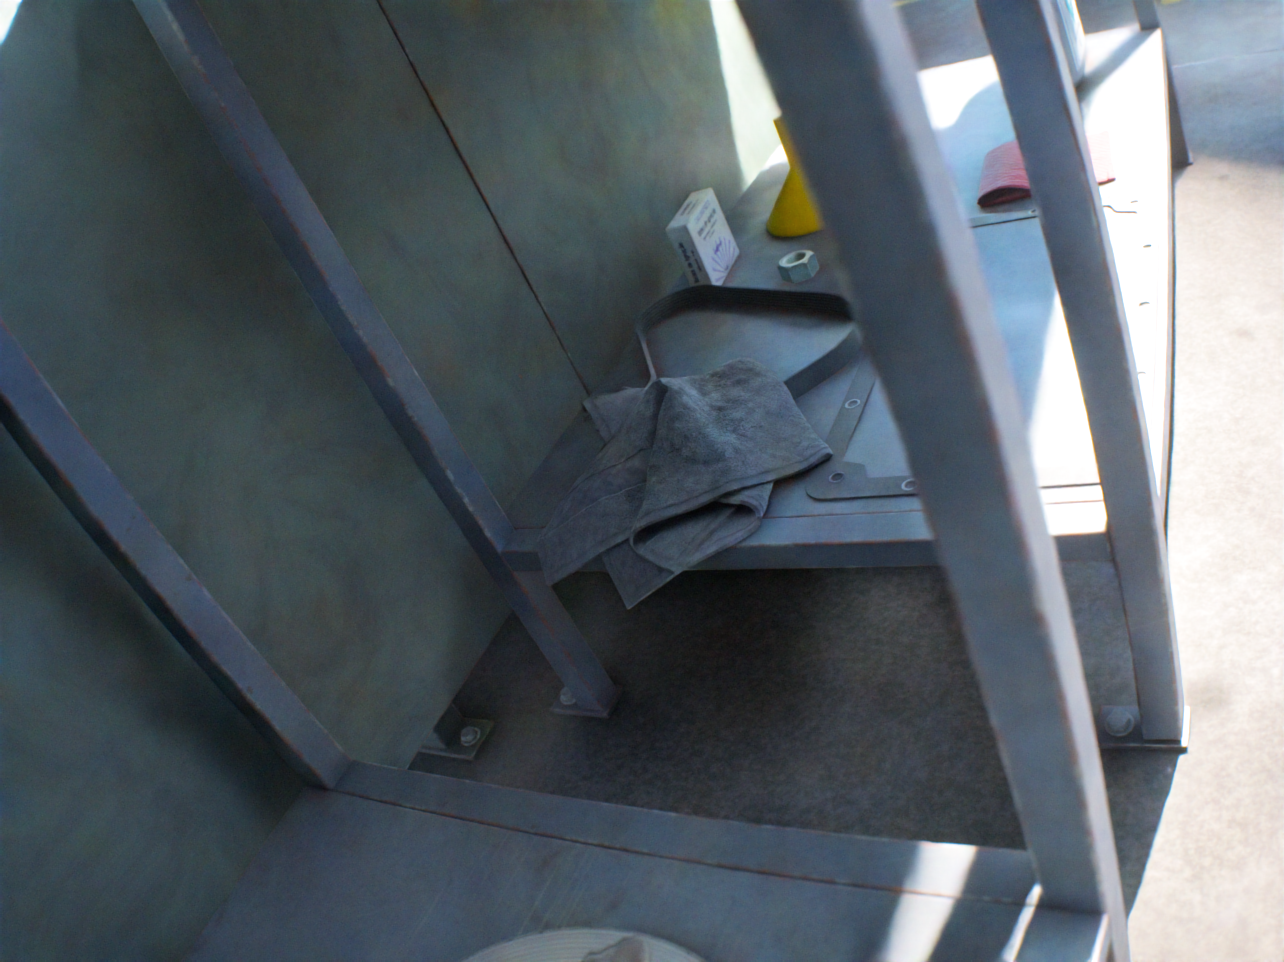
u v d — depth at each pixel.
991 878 0.448
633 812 0.577
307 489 0.785
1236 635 0.735
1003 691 0.341
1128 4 2.088
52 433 0.555
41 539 0.601
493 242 0.985
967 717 0.797
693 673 0.978
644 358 1.009
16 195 0.593
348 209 0.835
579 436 0.980
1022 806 0.380
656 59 1.259
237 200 0.743
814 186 0.249
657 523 0.787
